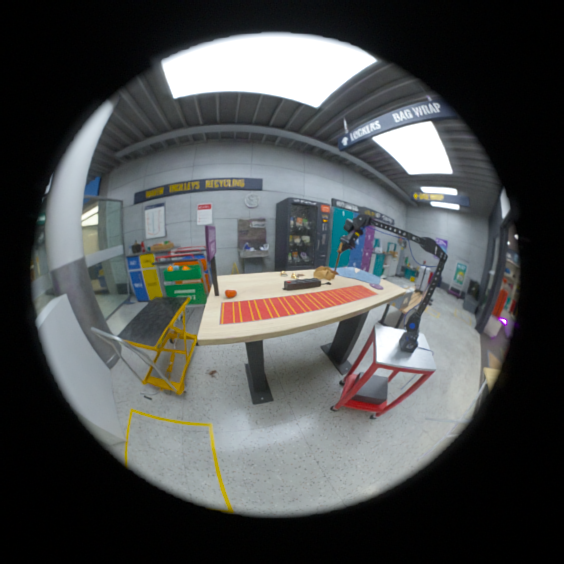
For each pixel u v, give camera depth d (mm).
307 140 1764
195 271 1251
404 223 4186
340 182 2825
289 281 742
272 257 2997
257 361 744
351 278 939
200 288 1328
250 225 2502
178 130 1007
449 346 747
